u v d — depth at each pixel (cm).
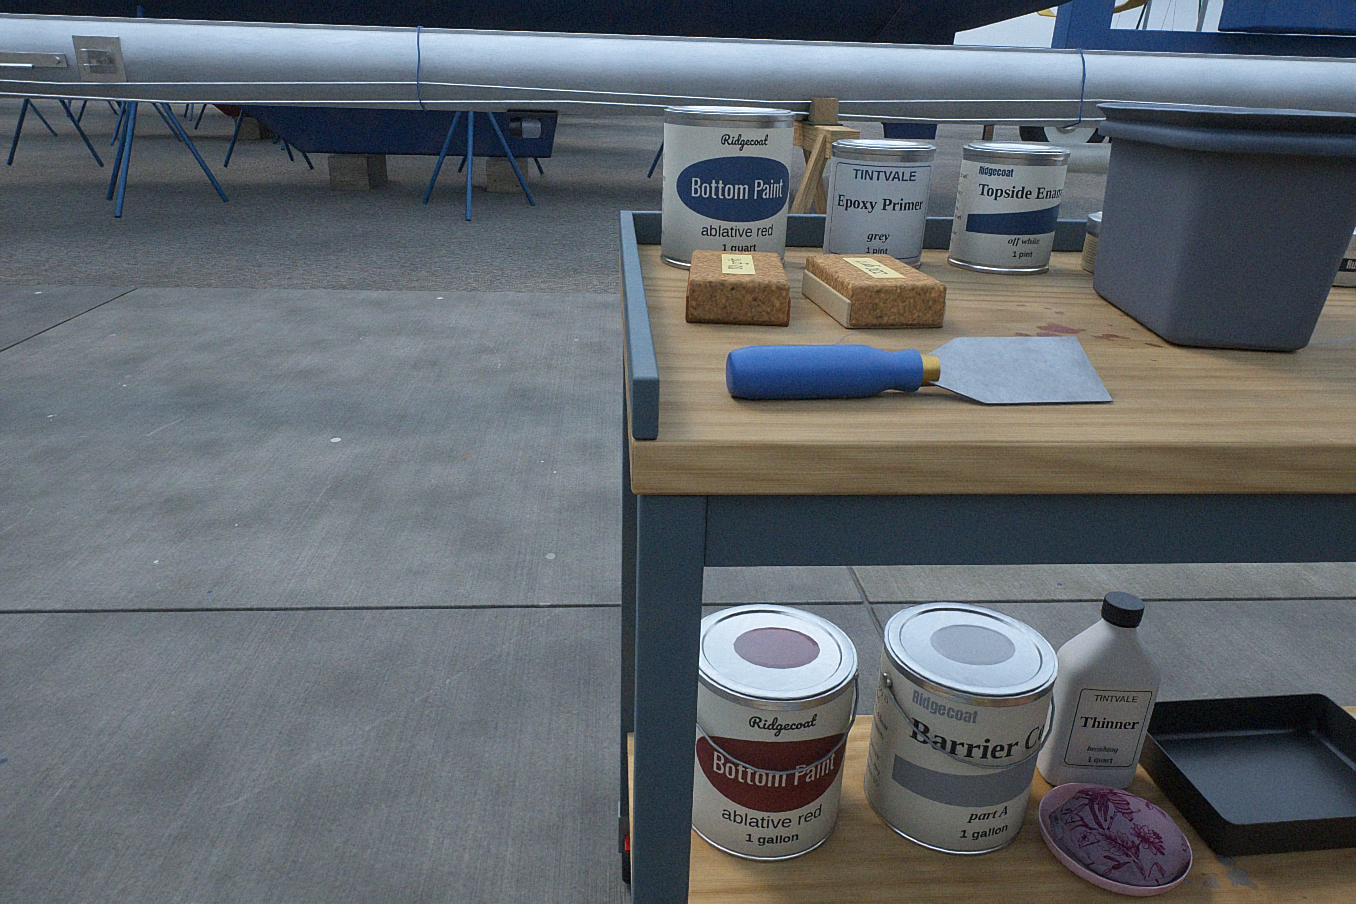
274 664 157.5
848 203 78.0
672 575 44.7
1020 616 178.4
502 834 124.1
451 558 193.0
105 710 145.3
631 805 97.0
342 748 138.7
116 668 155.3
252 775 133.0
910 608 98.0
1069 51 312.1
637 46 299.4
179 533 199.8
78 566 185.8
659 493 42.5
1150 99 314.0
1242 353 57.9
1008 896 87.6
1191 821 96.0
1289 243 54.9
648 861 51.8
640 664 46.6
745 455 42.0
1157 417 46.3
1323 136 51.4
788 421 44.3
